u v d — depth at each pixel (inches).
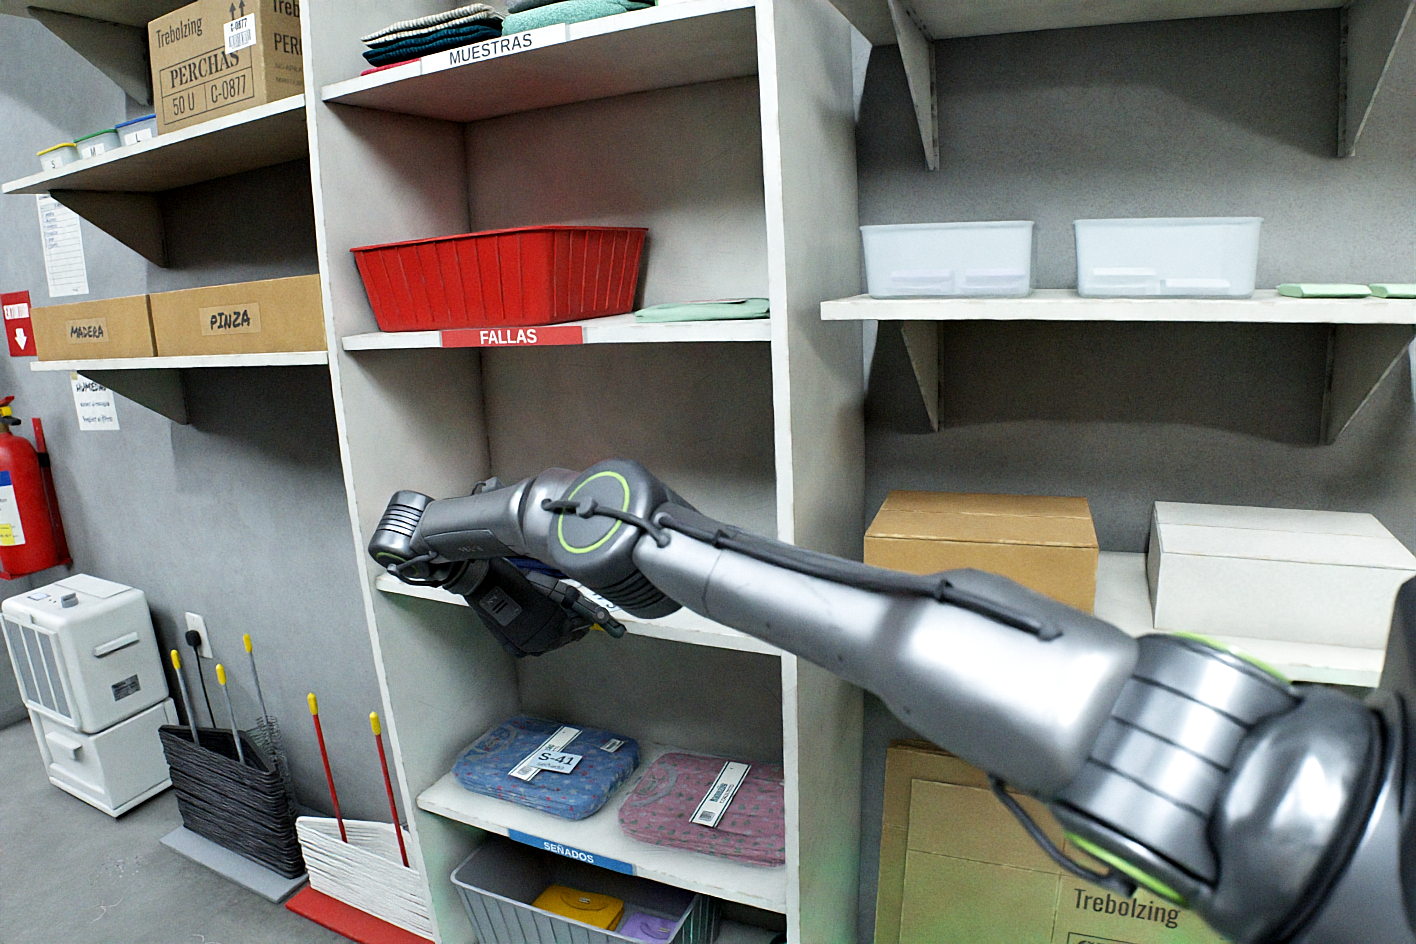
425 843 49.80
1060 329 40.06
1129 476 40.07
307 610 68.15
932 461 44.12
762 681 50.68
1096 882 14.08
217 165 56.21
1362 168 33.00
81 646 68.74
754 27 33.96
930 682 16.04
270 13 43.55
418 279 41.34
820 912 42.30
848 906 48.69
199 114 46.66
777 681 50.26
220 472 69.46
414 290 41.72
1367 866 9.99
